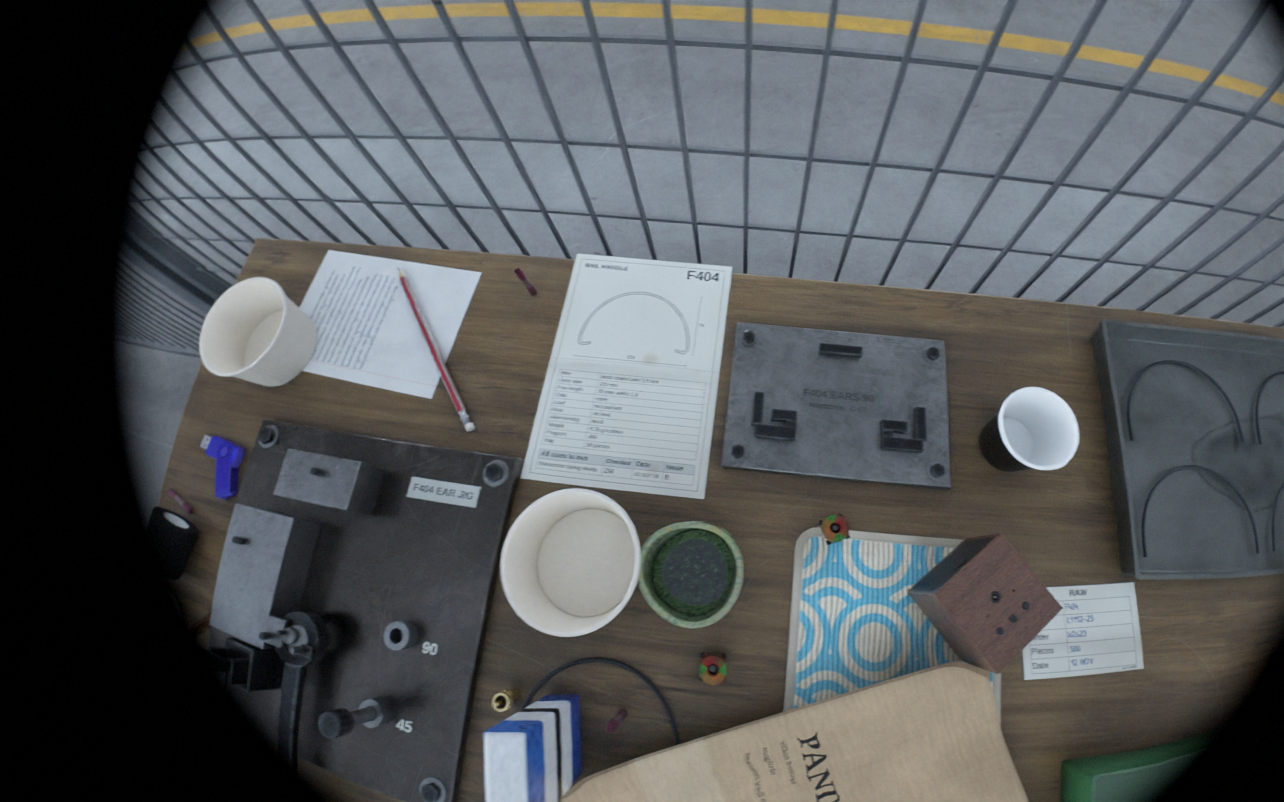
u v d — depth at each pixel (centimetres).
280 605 35.0
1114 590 38.6
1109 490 41.8
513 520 41.3
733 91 168.7
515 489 41.9
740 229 147.6
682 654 37.5
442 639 36.6
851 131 161.7
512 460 42.0
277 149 46.0
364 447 42.3
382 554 39.0
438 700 34.9
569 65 174.5
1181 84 173.8
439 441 43.8
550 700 34.3
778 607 38.8
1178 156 159.6
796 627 38.0
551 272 50.3
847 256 143.9
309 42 35.2
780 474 42.7
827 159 42.6
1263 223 149.5
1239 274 48.6
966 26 182.7
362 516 40.1
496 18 186.1
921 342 46.1
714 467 42.9
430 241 146.8
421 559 38.9
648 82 170.7
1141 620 37.7
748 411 43.7
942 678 34.1
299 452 38.7
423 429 44.2
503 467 41.6
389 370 46.3
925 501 41.8
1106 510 41.2
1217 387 44.7
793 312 48.5
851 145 159.5
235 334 45.5
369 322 48.2
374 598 37.6
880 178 154.5
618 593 38.6
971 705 34.2
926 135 161.2
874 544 40.3
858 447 42.5
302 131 43.6
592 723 35.6
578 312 48.5
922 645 37.4
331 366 46.5
